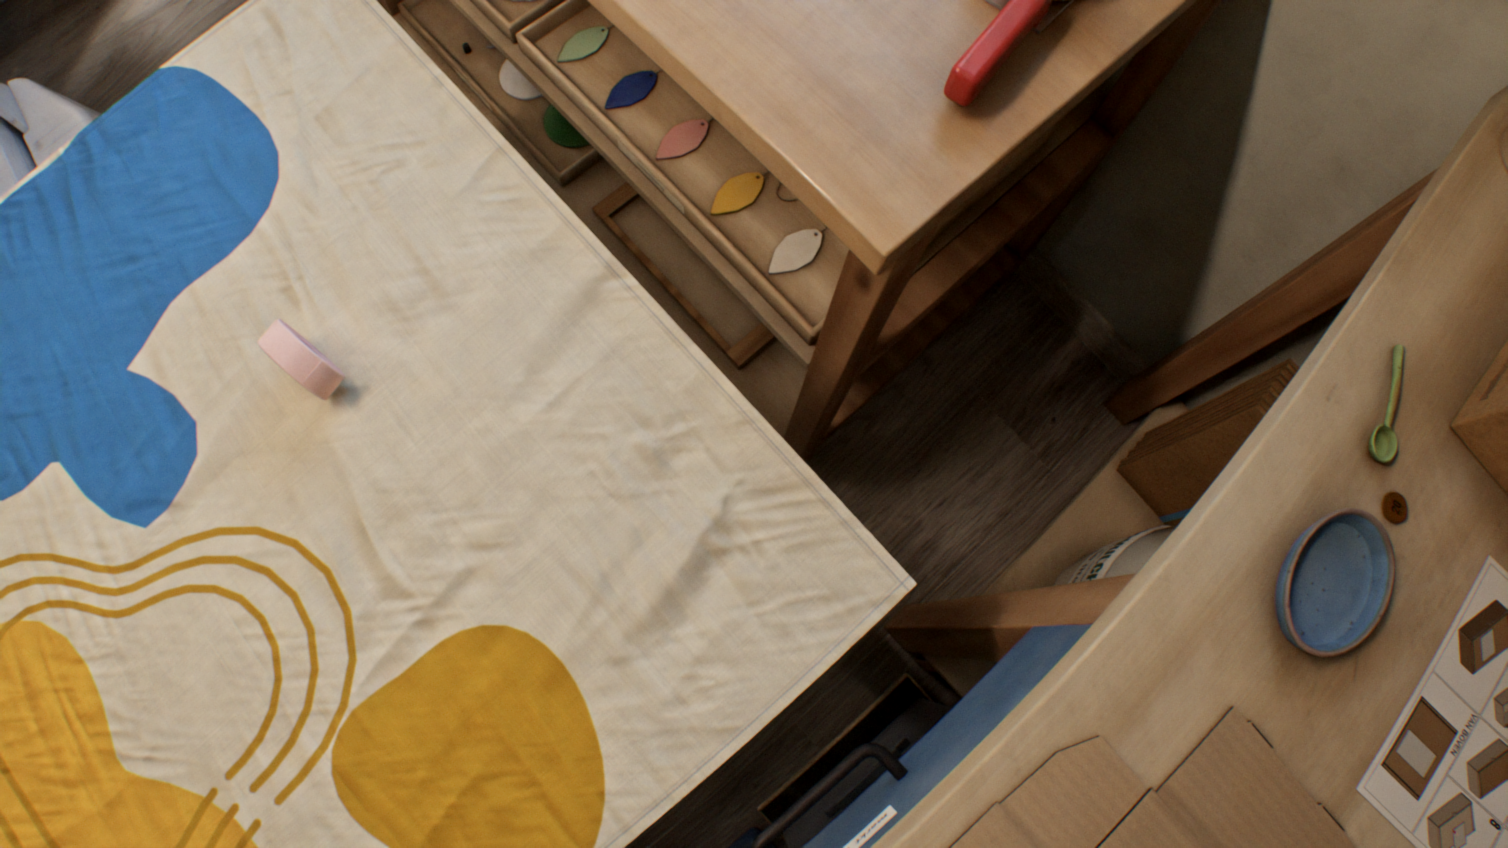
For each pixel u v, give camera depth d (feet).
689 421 2.053
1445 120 2.158
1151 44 2.773
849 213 1.788
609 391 2.072
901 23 1.941
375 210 2.209
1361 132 2.444
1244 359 3.735
